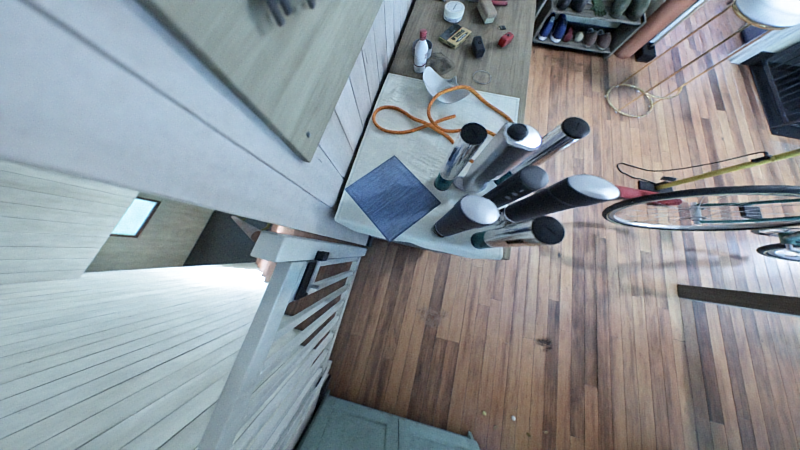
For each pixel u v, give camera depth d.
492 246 0.410
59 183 1.329
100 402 0.705
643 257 1.324
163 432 0.661
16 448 0.542
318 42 0.287
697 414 1.081
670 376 1.132
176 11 0.136
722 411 1.085
